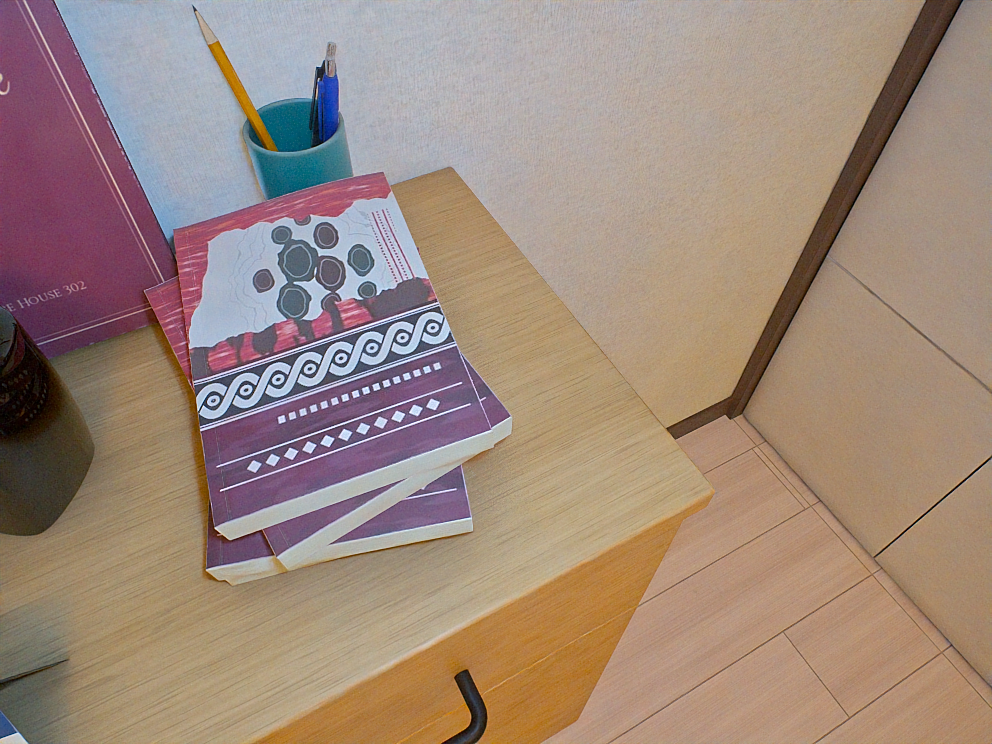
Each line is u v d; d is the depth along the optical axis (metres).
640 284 0.883
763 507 1.261
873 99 0.836
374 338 0.345
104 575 0.359
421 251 0.511
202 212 0.510
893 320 0.966
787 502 1.268
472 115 0.565
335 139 0.436
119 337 0.458
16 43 0.349
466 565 0.363
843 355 1.074
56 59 0.360
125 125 0.439
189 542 0.370
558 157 0.647
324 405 0.325
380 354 0.339
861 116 0.850
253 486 0.304
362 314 0.354
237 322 0.358
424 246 0.514
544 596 0.389
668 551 1.209
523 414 0.422
